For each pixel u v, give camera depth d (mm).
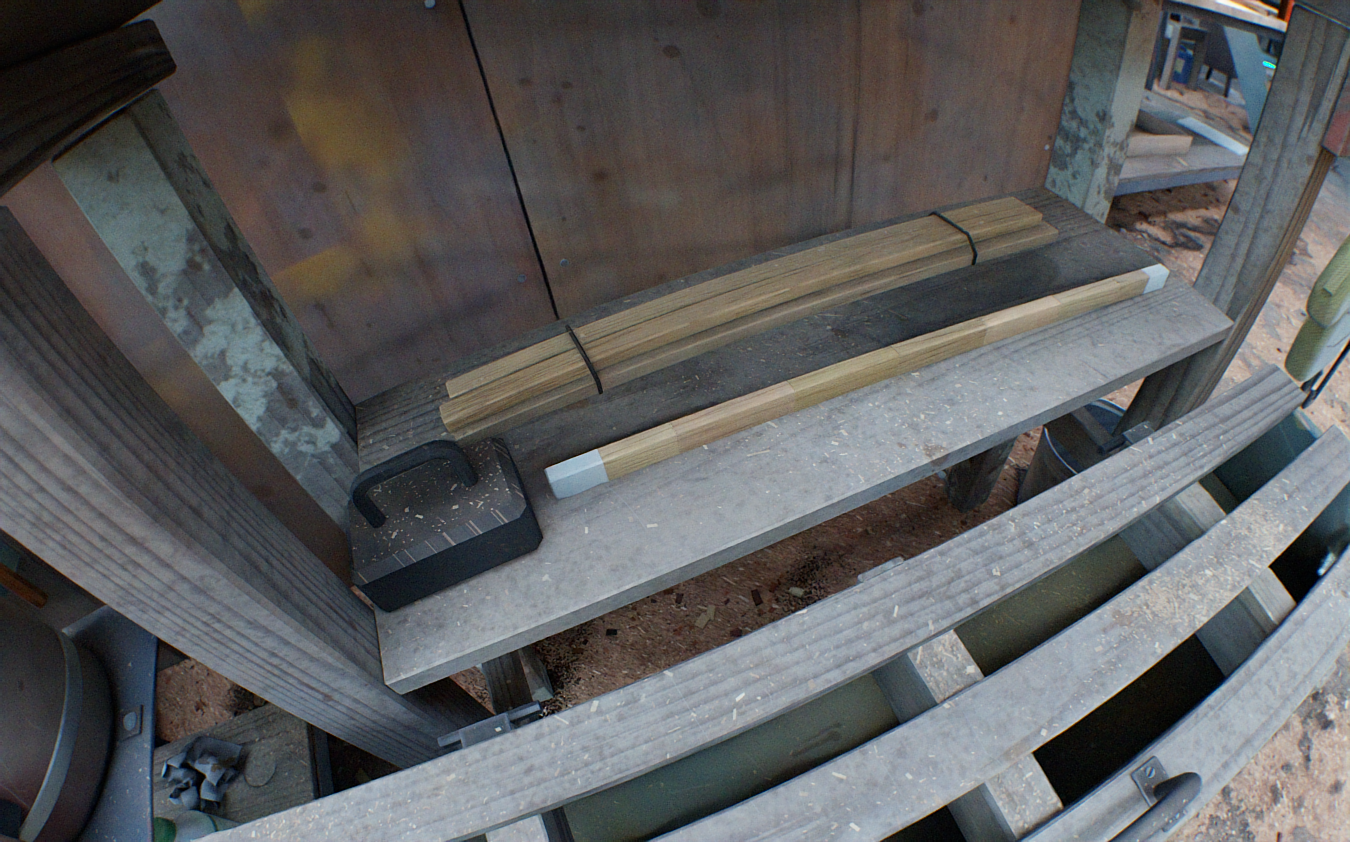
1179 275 1269
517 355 429
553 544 360
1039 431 1032
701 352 430
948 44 630
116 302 544
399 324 735
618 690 287
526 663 816
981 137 770
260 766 712
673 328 417
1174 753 214
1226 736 210
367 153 554
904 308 430
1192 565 261
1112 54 354
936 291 438
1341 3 134
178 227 268
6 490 143
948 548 298
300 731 734
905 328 417
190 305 305
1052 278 431
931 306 428
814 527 1016
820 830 236
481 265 715
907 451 355
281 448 414
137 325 578
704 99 630
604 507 369
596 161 656
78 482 156
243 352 345
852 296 437
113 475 163
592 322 476
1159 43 1443
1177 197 1494
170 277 287
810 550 996
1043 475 849
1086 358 375
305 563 290
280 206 558
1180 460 298
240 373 355
